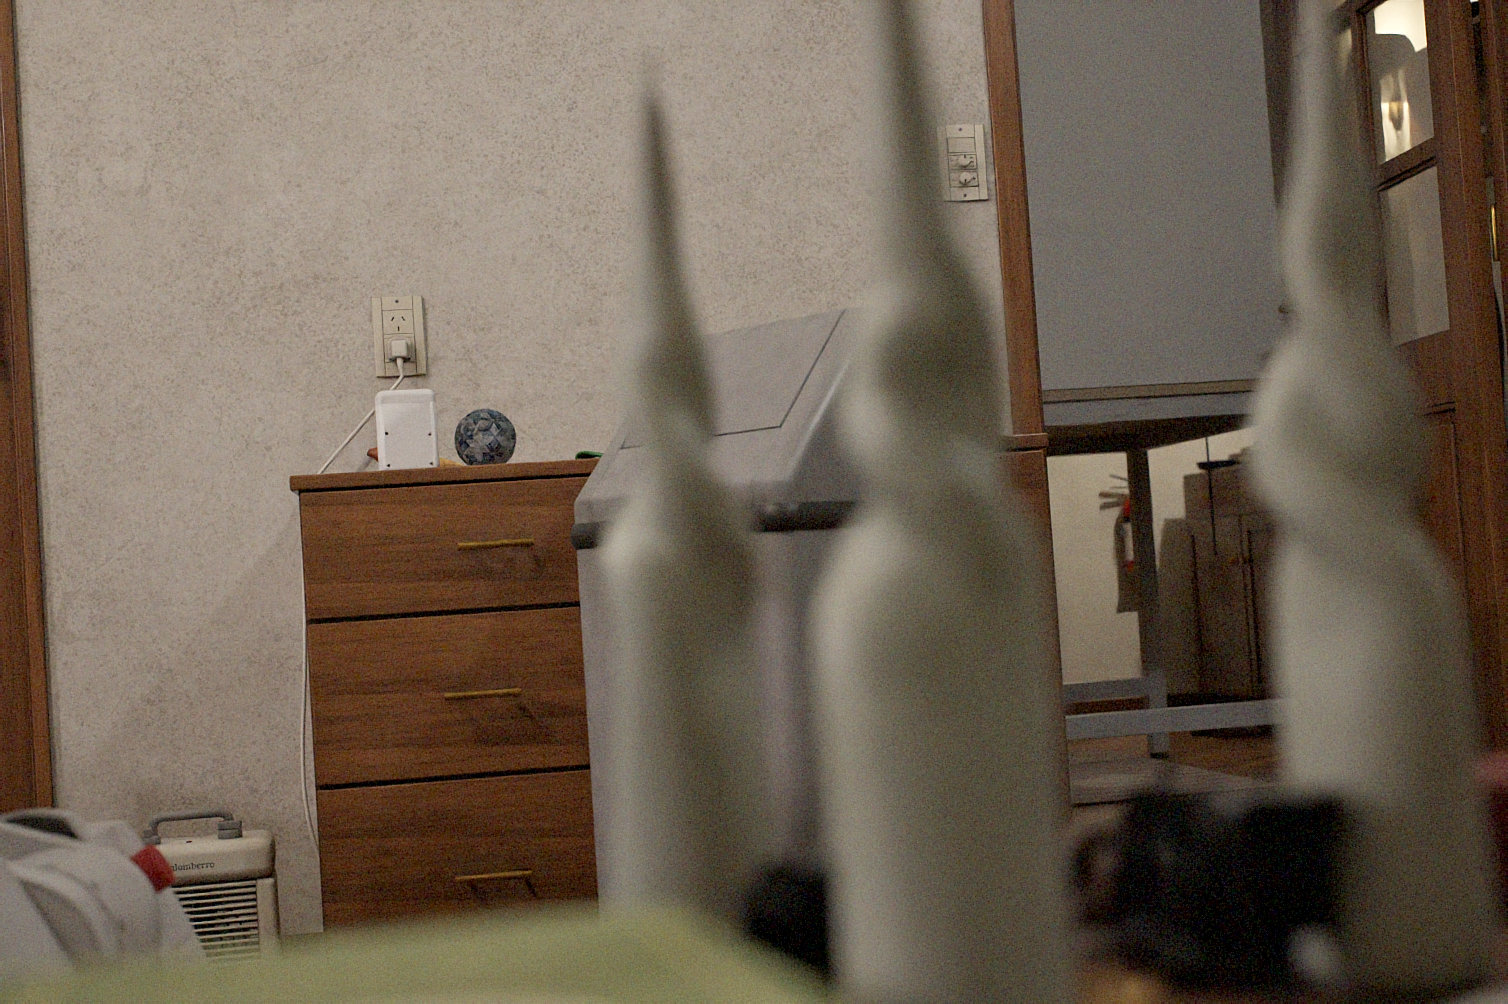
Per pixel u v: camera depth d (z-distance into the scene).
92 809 3.046
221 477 3.095
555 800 2.678
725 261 3.215
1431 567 0.552
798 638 2.205
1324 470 0.561
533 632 2.685
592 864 2.681
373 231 3.144
